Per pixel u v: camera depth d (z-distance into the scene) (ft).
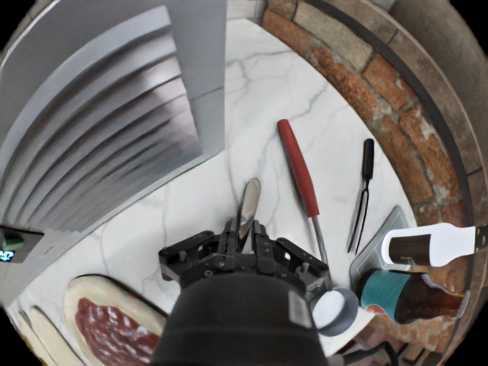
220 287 0.195
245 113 0.832
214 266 0.348
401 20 0.654
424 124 0.627
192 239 0.445
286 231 0.691
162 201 0.679
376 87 0.860
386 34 0.502
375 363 1.579
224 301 0.169
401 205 0.782
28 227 0.195
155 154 0.430
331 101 0.929
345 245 0.691
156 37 0.168
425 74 0.432
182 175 0.718
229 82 0.888
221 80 0.337
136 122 0.292
